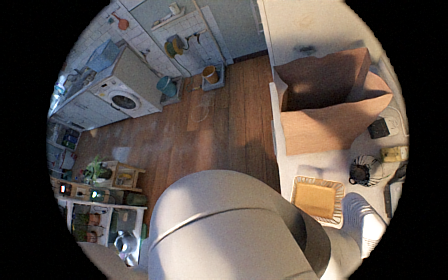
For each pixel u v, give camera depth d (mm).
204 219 56
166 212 64
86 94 1978
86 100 2104
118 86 1897
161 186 1906
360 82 419
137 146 2349
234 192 67
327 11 481
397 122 532
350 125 402
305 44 620
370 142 560
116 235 1784
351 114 362
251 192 71
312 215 540
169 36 1859
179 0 1469
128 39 1846
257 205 65
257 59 2114
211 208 59
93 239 1316
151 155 2165
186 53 2103
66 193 1119
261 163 1565
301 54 668
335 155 596
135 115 2557
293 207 102
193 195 65
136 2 1435
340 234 131
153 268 51
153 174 2024
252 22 1697
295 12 503
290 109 619
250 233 52
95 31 1659
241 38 1892
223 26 1752
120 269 75
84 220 1326
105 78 1702
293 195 554
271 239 52
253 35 1848
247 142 1706
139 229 1693
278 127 728
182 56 2148
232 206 61
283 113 363
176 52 1874
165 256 50
